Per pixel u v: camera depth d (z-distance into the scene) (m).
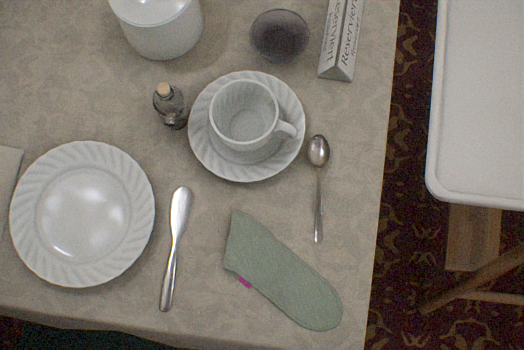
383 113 1.001
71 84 1.027
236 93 0.972
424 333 1.654
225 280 0.948
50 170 0.979
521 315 1.656
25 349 1.204
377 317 1.668
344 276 0.945
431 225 1.720
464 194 0.941
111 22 1.051
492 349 1.639
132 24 0.932
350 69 1.007
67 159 0.981
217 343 0.980
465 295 1.488
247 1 1.053
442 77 0.987
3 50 1.046
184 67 1.028
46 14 1.059
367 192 0.973
